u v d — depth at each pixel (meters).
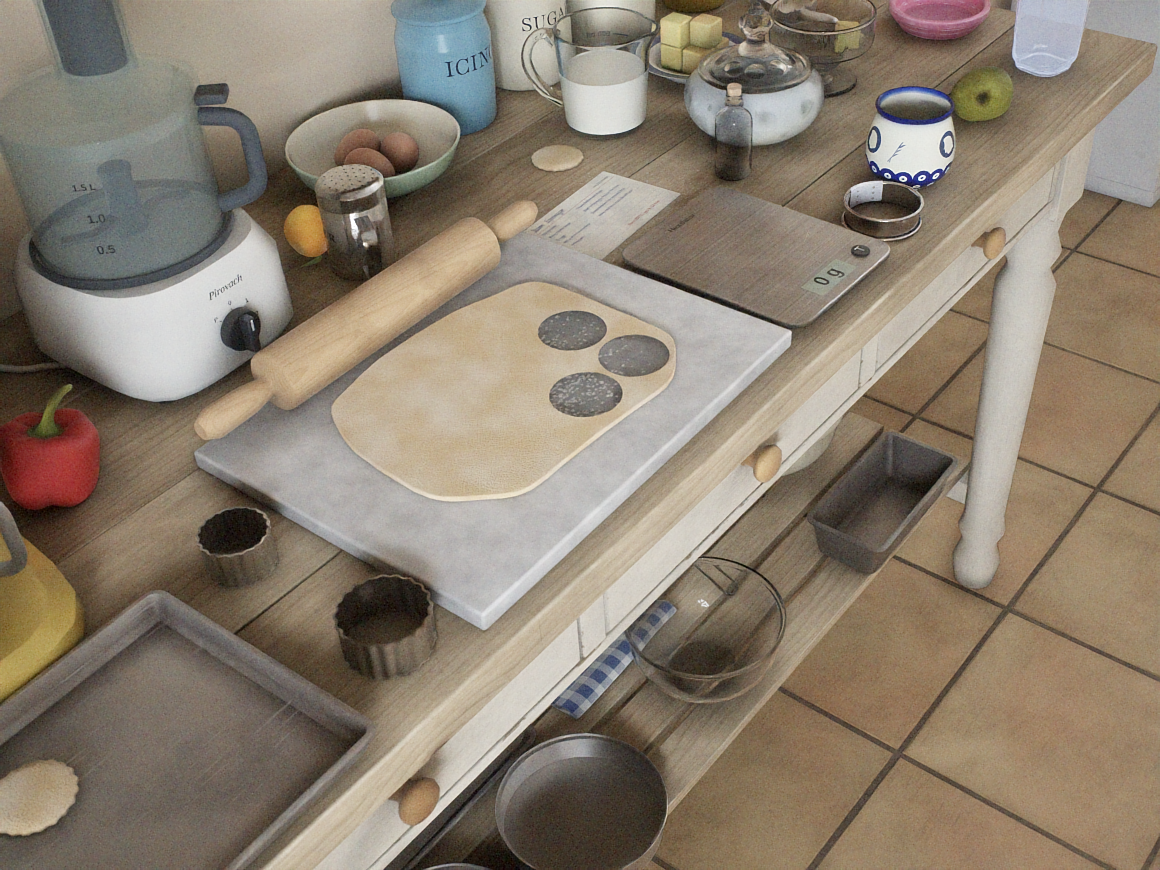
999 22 1.741
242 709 0.938
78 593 1.036
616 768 1.708
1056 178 1.688
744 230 1.353
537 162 1.512
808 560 1.972
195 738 0.921
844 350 1.253
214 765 0.903
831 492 1.978
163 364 1.175
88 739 0.925
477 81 1.546
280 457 1.120
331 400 1.175
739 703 1.778
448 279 1.248
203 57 1.419
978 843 1.827
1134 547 2.235
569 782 1.695
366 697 0.943
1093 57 1.648
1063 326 2.714
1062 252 2.919
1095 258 2.898
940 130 1.376
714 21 1.625
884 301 1.285
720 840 1.853
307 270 1.373
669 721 1.763
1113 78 1.603
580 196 1.457
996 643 2.093
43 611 0.973
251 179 1.200
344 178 1.312
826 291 1.262
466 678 0.951
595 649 1.180
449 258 1.251
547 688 1.136
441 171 1.452
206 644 0.984
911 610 2.155
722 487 1.259
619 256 1.362
